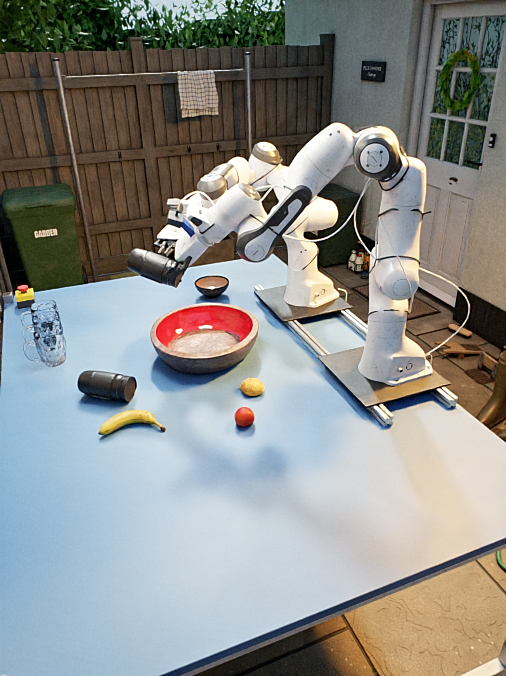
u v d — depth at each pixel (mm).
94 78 3997
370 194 4510
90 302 2211
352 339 1896
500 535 1142
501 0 3105
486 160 3279
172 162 4518
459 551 1108
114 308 2156
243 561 1098
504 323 3392
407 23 3680
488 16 3222
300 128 4811
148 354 1833
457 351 3336
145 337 1939
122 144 4304
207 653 934
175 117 4371
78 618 996
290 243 1957
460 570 2045
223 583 1054
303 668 1739
